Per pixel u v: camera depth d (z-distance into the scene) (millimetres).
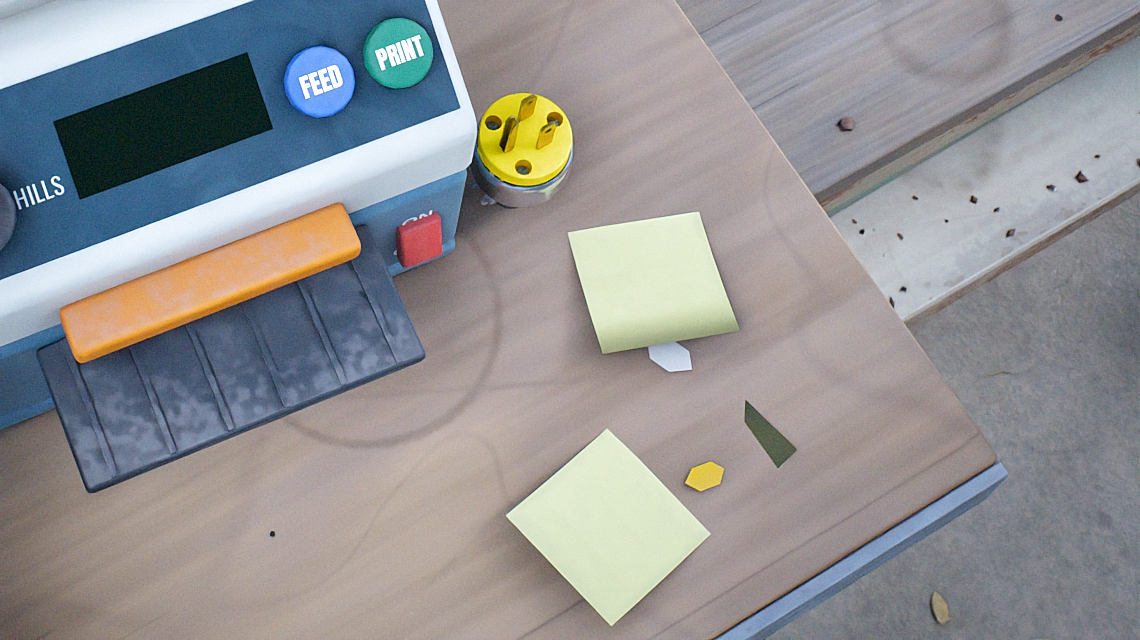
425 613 788
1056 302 1844
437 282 848
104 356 750
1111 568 1740
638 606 795
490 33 900
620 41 903
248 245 744
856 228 1686
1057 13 1250
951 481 825
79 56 721
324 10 742
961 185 1710
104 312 730
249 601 786
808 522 814
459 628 787
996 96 1231
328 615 786
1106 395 1808
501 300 846
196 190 729
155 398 742
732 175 878
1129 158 1731
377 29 740
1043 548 1744
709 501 815
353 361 755
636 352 840
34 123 716
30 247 715
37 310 725
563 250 858
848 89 1218
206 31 731
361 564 795
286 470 809
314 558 795
